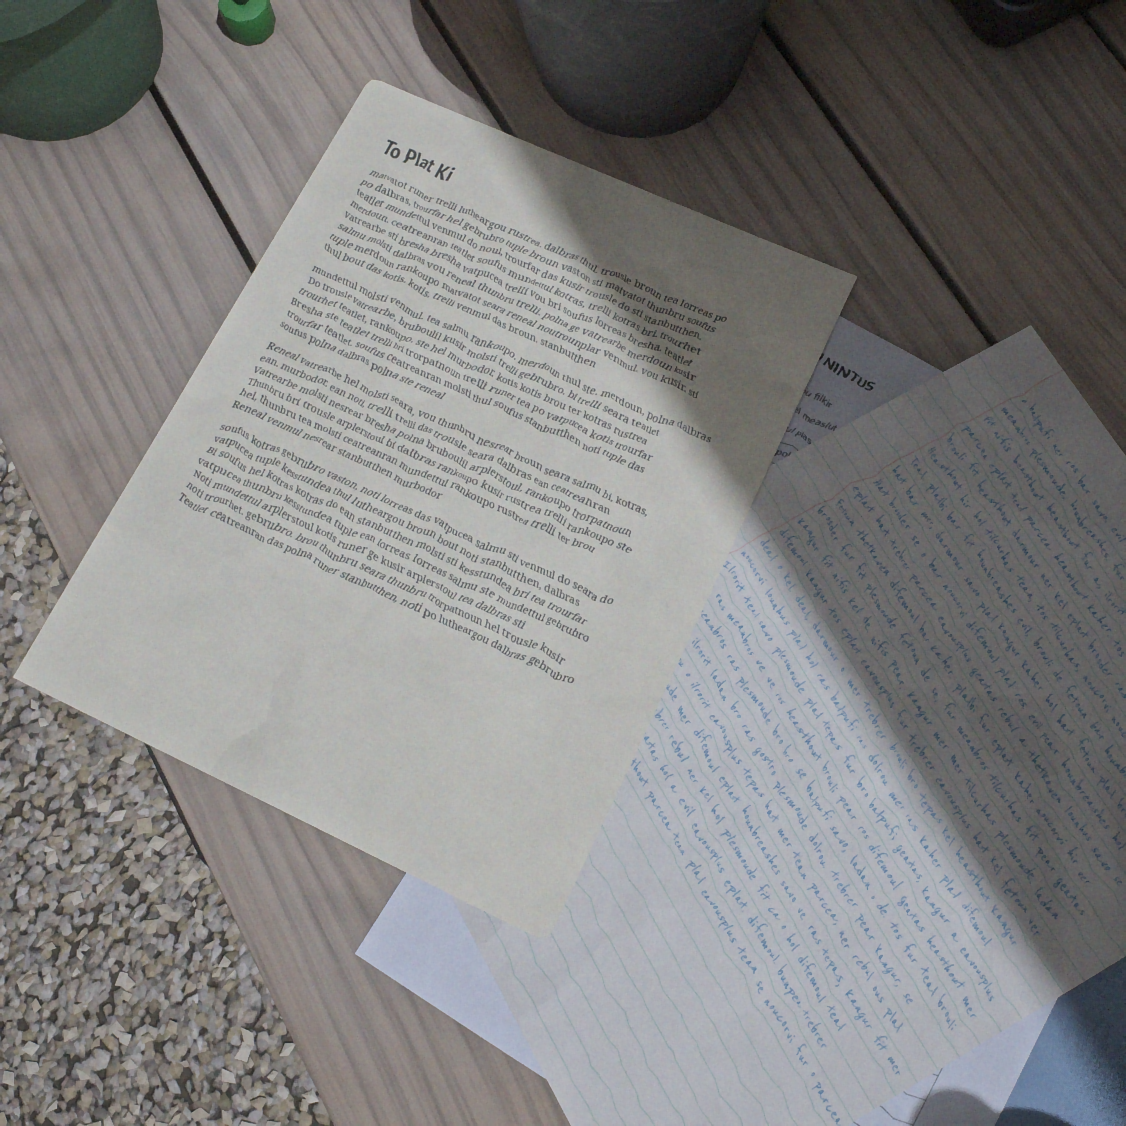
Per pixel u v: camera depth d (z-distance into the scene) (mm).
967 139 570
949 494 527
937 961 480
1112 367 542
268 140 575
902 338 546
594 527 525
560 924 485
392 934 486
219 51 587
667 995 478
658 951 482
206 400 542
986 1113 463
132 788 1386
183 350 549
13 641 1430
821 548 522
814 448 532
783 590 517
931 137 571
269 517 529
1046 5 551
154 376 546
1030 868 487
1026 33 570
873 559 520
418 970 482
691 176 567
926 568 519
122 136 577
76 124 567
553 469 533
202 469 535
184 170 572
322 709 508
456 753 502
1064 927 480
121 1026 1323
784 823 494
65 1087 1309
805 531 524
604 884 489
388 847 493
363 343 548
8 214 567
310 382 544
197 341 550
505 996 479
